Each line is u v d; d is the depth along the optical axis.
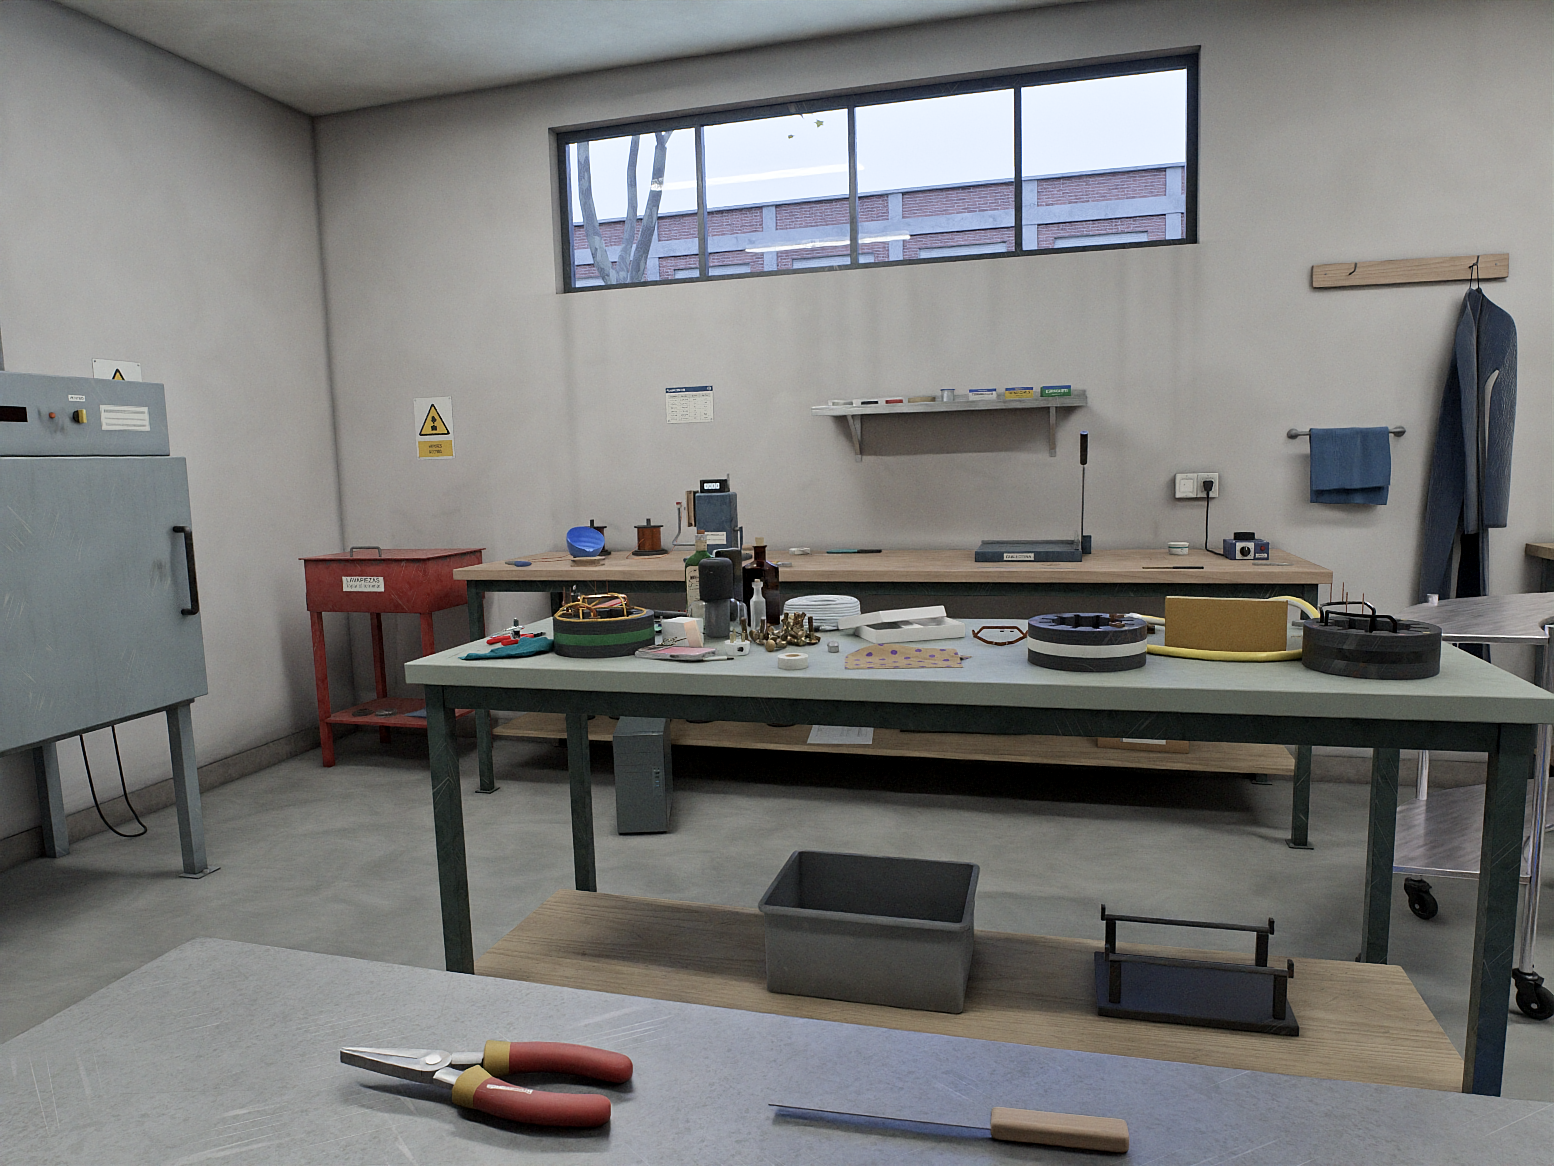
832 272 4.000
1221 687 1.523
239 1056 0.613
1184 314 3.668
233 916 2.835
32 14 3.262
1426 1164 0.487
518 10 3.576
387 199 4.502
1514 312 3.379
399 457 4.649
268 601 4.335
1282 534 3.670
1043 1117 0.521
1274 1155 0.500
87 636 2.692
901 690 1.651
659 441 4.289
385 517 4.710
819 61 3.911
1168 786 3.743
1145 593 3.159
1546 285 3.343
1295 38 3.456
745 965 2.048
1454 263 3.392
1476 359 3.387
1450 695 1.430
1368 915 2.034
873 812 3.566
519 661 1.898
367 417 4.670
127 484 2.809
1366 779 3.685
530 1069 0.584
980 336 3.876
